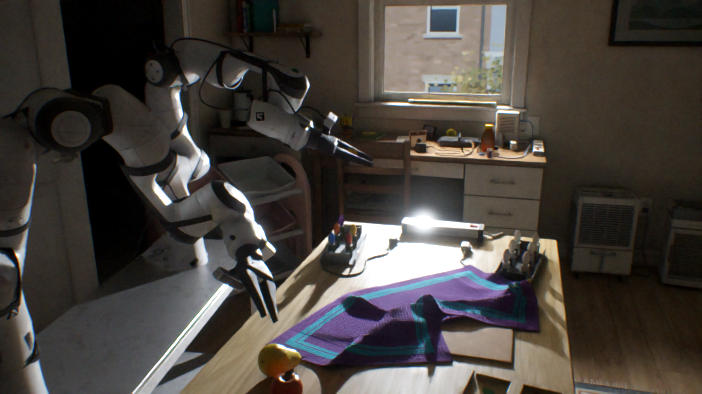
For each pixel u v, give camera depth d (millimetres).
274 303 1330
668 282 3313
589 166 3533
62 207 2357
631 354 2648
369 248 1891
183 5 3356
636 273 3489
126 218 4488
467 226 1988
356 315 1442
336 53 3773
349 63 3768
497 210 3144
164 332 1582
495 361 1255
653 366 2553
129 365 1429
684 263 3257
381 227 2086
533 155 3158
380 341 1311
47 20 2194
